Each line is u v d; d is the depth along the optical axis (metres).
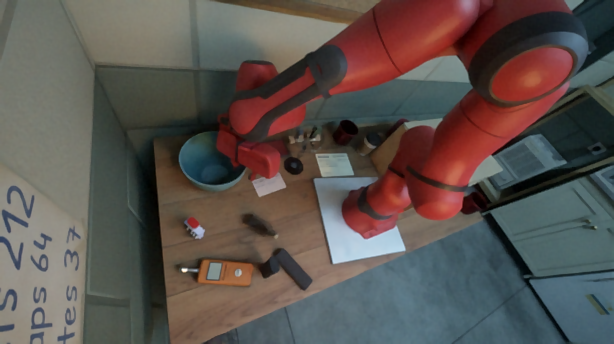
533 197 2.004
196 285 0.590
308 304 1.440
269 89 0.388
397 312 1.600
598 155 2.002
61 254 0.276
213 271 0.594
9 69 0.241
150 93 0.617
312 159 0.922
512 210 2.156
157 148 0.735
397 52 0.318
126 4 0.438
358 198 0.762
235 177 0.739
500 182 2.384
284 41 0.614
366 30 0.326
